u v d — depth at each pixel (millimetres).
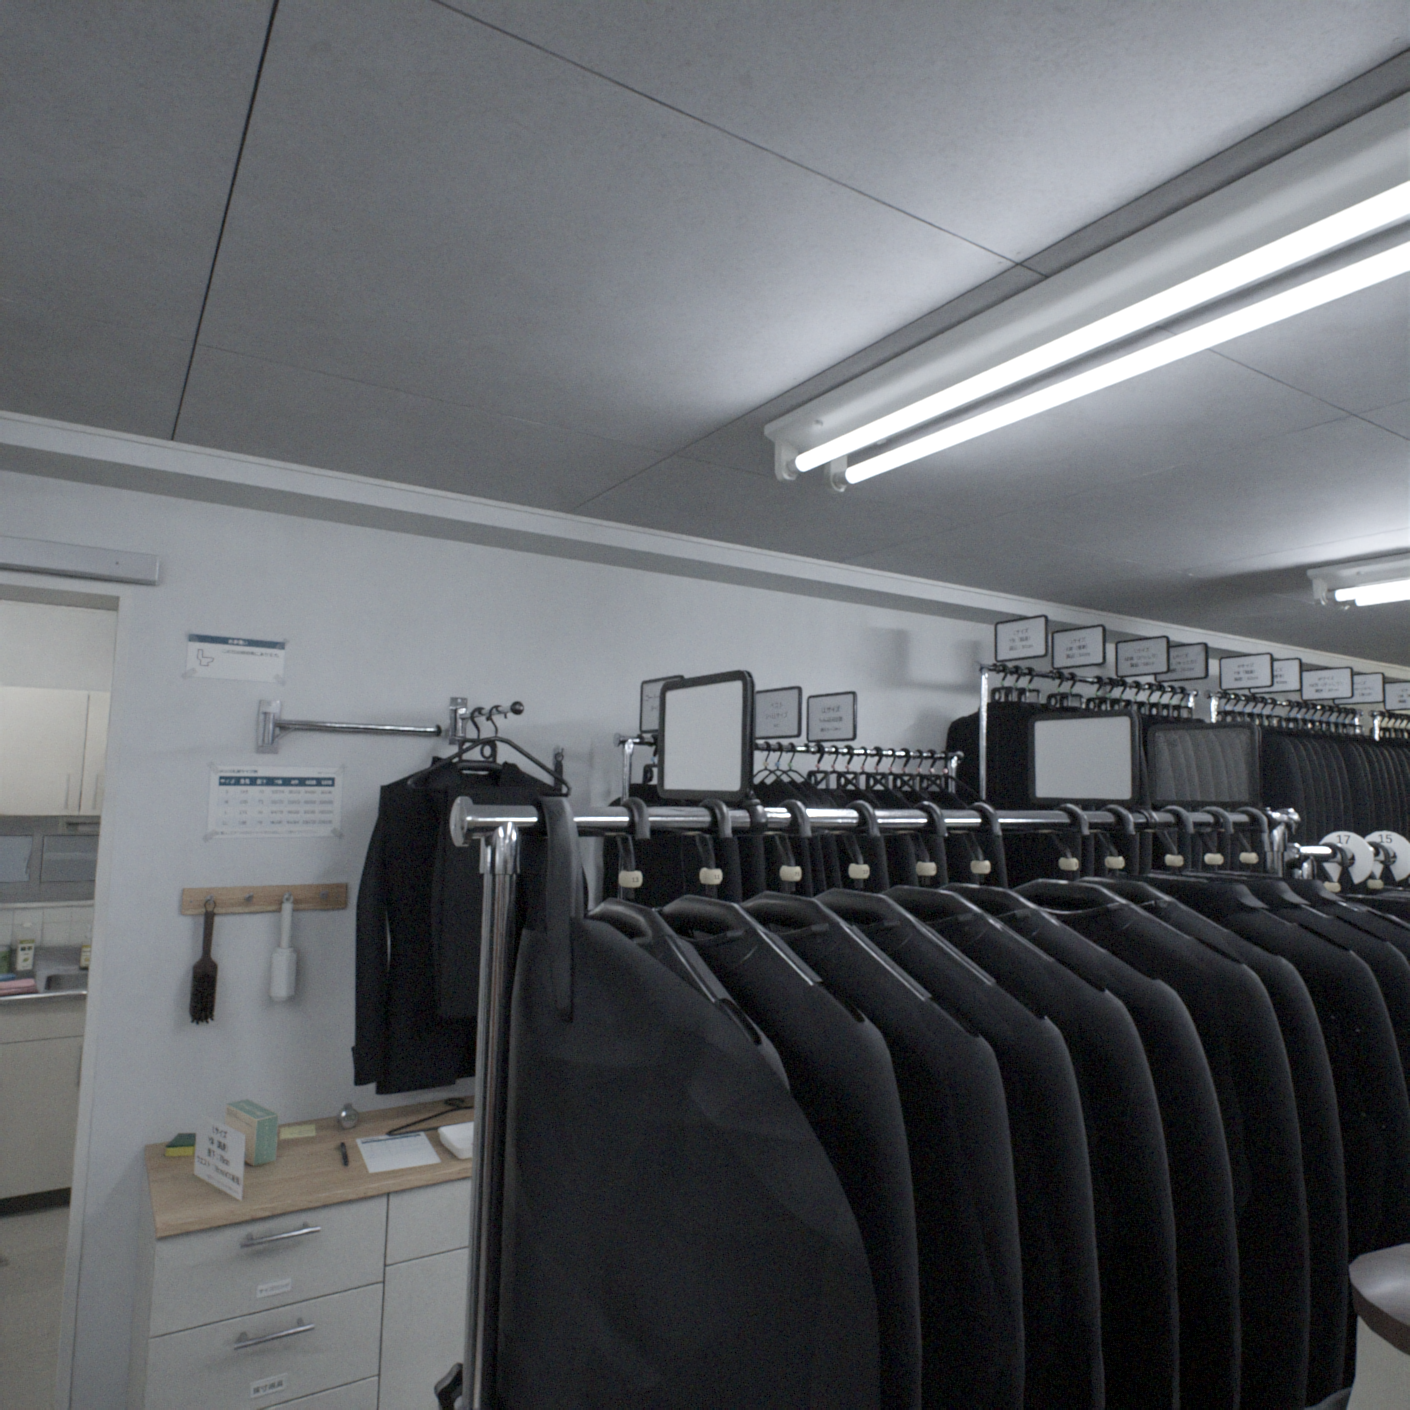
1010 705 3389
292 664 2475
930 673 3676
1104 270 1317
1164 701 4460
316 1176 2072
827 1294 562
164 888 2292
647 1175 669
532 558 2844
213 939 2339
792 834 931
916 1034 748
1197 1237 840
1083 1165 737
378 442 2126
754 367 1704
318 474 2313
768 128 1087
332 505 2395
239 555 2426
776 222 1267
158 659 2316
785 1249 584
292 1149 2219
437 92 1042
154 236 1333
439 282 1439
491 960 761
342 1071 2475
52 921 4211
